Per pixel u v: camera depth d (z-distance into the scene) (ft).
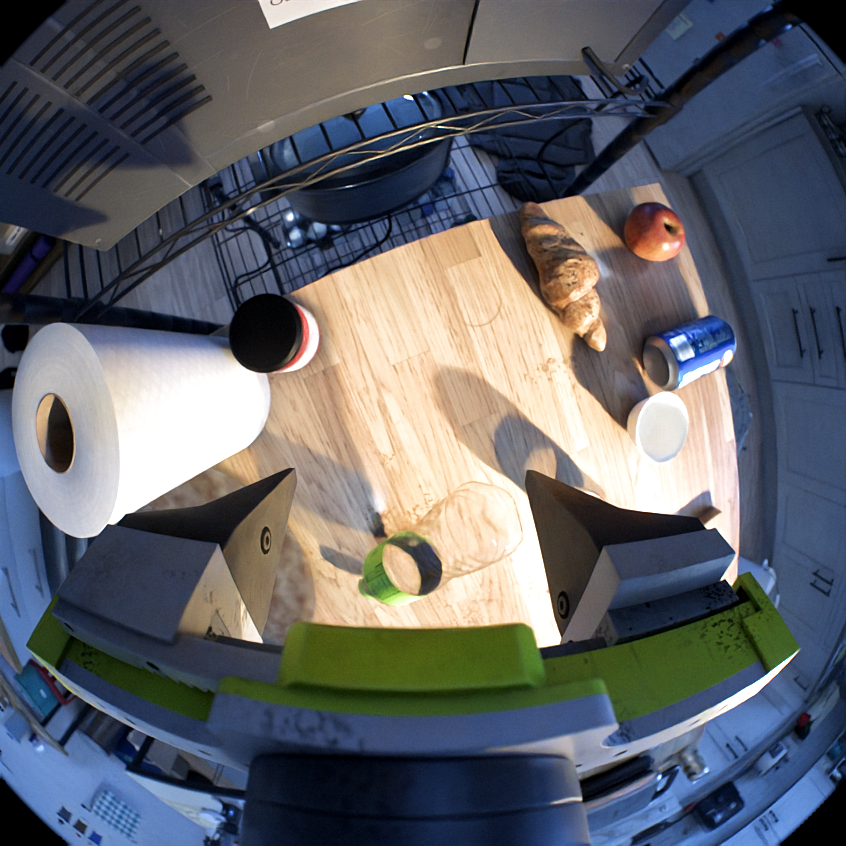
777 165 2.081
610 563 0.234
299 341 0.938
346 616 1.339
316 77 0.504
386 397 1.223
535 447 1.269
